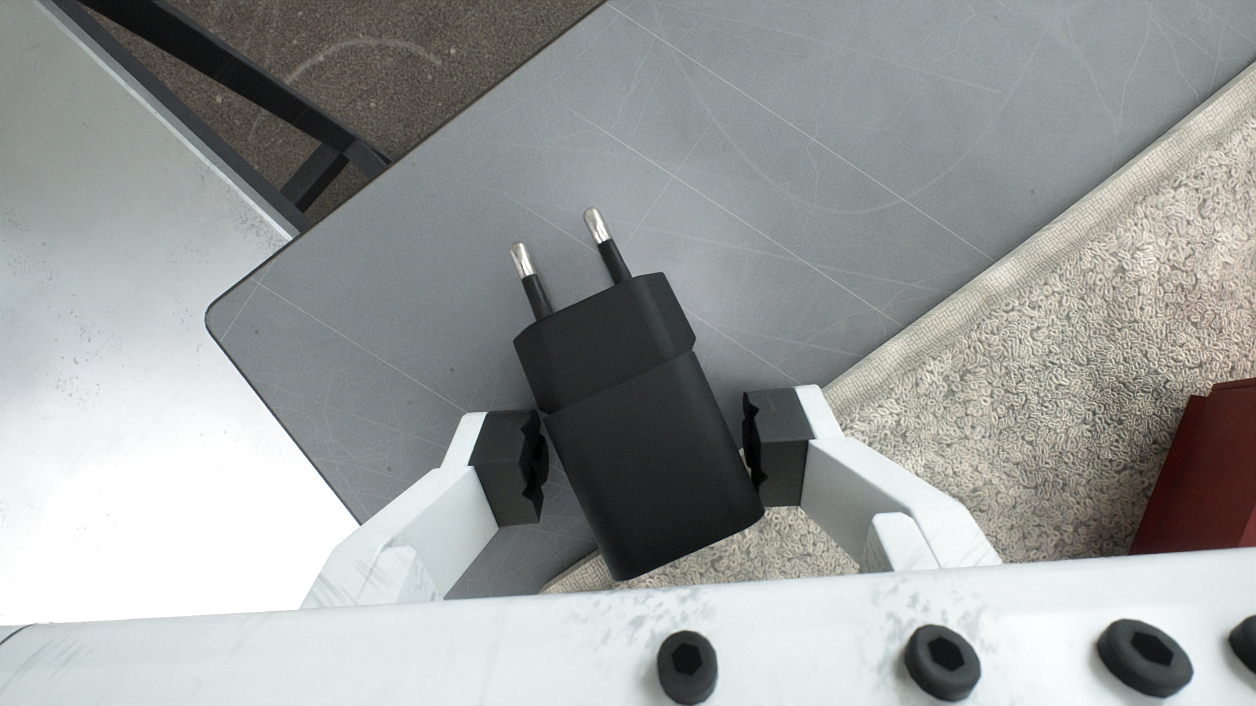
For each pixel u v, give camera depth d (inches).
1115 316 4.49
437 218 4.60
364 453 4.73
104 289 8.76
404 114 32.13
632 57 4.51
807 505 3.69
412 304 4.64
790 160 4.56
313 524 9.01
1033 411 4.54
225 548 9.04
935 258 4.62
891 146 4.56
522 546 4.78
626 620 2.15
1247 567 2.08
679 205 4.59
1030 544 4.61
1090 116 4.54
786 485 3.67
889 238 4.61
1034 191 4.58
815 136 4.55
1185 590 2.02
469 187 4.58
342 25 31.79
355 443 4.72
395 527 3.07
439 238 4.61
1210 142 4.39
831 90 4.53
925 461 4.57
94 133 8.59
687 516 3.37
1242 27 4.49
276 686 2.05
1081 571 2.15
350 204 4.59
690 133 4.55
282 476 8.96
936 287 4.63
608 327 3.86
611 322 3.86
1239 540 3.23
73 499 8.99
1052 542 4.61
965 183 4.58
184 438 8.92
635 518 3.39
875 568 2.77
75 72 8.53
